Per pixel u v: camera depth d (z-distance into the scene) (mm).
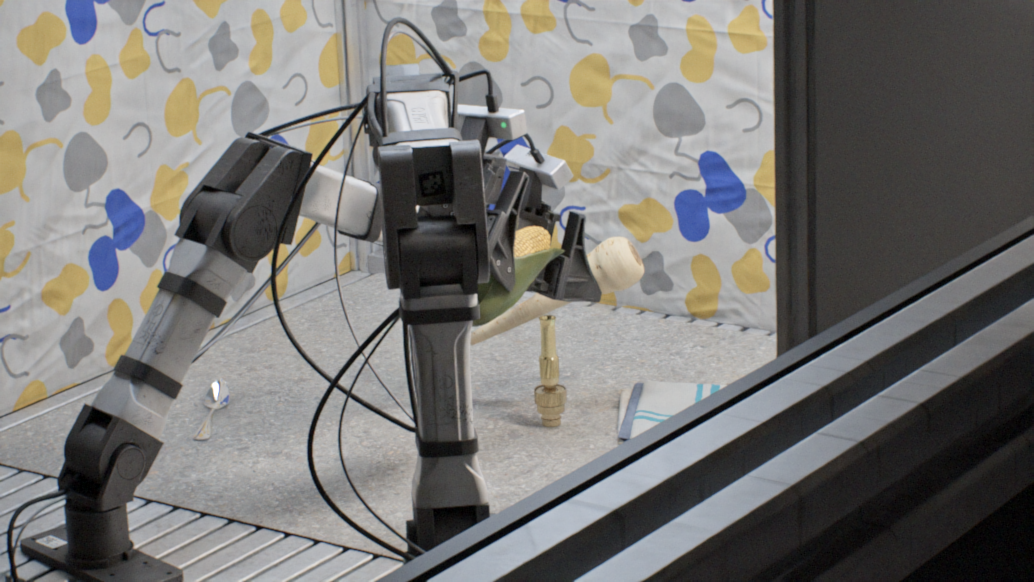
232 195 2624
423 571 379
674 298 3323
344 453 2884
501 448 2879
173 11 3215
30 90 3028
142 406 2571
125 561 2592
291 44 3414
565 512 399
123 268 3202
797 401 443
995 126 2202
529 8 3332
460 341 2288
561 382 3086
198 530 2691
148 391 2577
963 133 2150
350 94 3511
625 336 3245
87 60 3100
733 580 391
